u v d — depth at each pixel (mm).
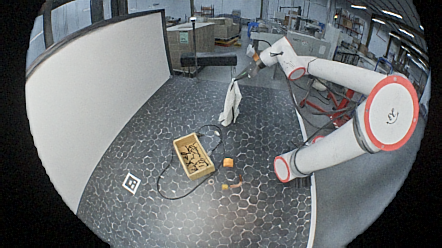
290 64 413
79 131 288
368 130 99
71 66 254
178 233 203
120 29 553
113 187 288
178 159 554
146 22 773
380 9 4338
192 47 2700
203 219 294
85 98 362
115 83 594
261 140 683
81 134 298
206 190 426
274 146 642
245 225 271
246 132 736
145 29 785
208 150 622
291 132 720
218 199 390
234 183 464
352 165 934
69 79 248
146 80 911
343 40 4959
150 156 534
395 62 4515
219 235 224
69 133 210
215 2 13114
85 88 362
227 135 715
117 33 538
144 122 736
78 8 2686
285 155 381
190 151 597
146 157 523
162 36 1020
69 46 218
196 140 604
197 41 2848
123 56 634
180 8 14208
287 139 676
